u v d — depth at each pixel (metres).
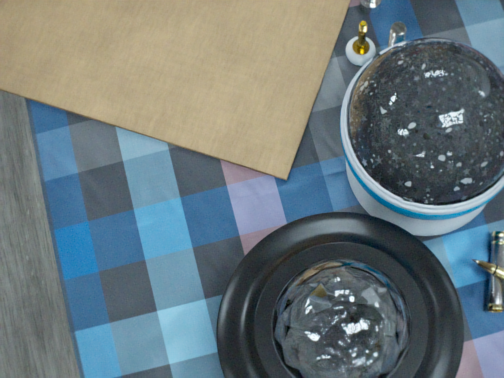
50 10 0.832
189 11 0.825
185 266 0.763
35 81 0.813
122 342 0.747
